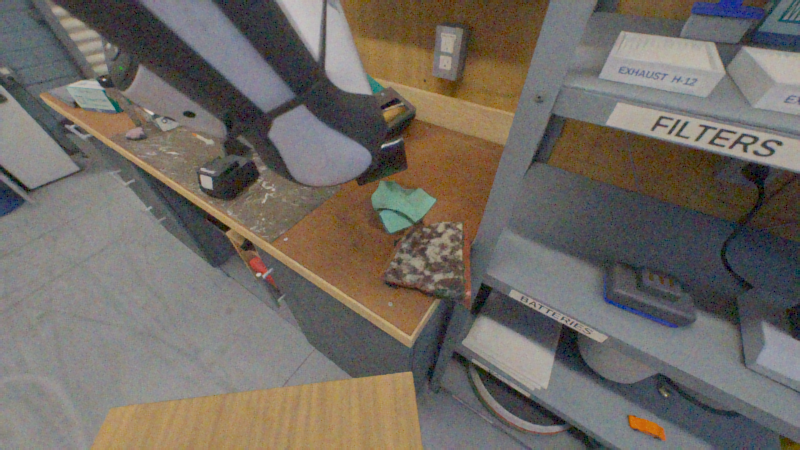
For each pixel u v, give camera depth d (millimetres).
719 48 379
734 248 582
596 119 291
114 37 101
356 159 209
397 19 791
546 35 270
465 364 1109
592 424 672
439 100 846
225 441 388
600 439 665
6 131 1840
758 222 619
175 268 1583
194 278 1538
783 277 533
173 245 1699
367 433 395
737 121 237
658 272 462
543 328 778
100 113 951
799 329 406
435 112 877
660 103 257
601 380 739
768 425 393
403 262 488
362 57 928
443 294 439
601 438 659
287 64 129
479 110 796
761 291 460
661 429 655
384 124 214
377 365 750
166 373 1208
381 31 838
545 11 606
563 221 634
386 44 854
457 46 700
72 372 1208
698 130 253
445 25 697
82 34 2127
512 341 755
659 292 444
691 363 425
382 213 596
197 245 1319
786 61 283
